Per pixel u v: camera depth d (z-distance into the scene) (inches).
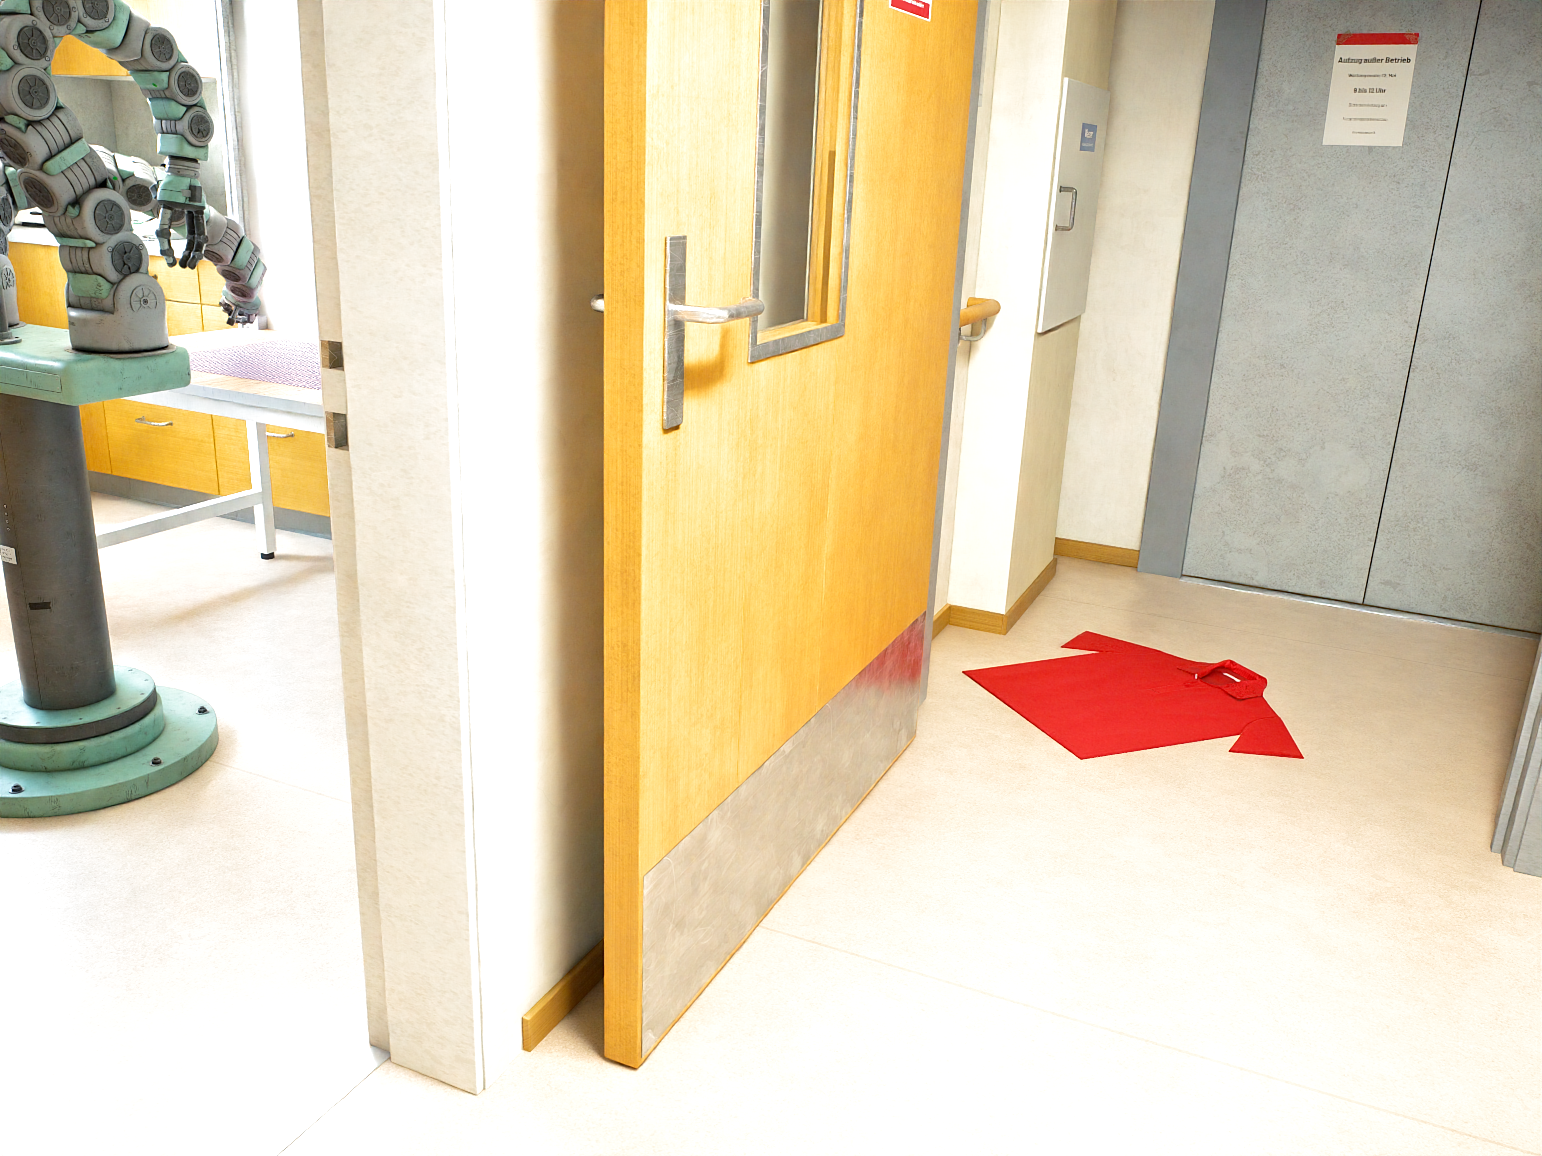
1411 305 145.00
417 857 66.44
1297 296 149.62
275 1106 68.22
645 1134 67.62
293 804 98.84
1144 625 146.18
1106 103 141.66
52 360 86.85
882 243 85.27
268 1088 69.48
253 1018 74.89
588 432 68.63
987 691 126.06
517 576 64.81
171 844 92.51
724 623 72.40
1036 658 134.99
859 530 90.95
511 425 62.12
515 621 65.34
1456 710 126.76
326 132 56.83
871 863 94.59
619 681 64.85
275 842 93.47
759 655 77.94
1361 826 103.24
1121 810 104.06
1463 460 147.21
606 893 69.19
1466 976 84.27
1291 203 147.15
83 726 98.39
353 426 60.13
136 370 90.63
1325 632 146.70
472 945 66.78
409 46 53.19
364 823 68.24
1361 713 125.01
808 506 81.15
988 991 80.64
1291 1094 72.73
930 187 92.38
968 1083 72.50
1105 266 158.38
